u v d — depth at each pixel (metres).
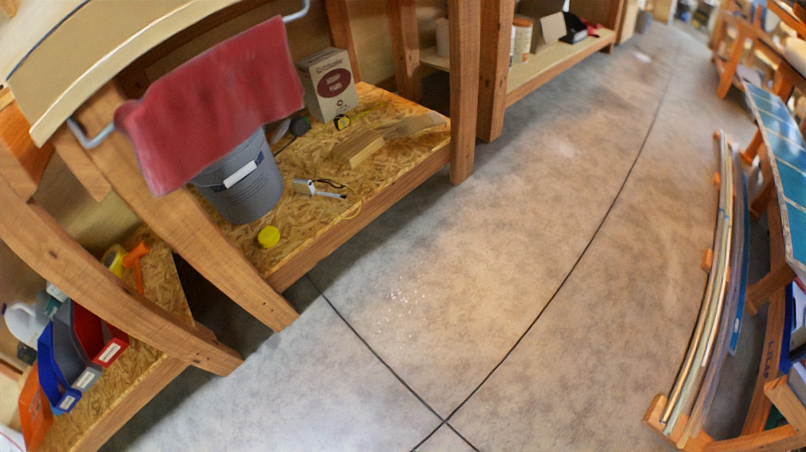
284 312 0.780
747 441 0.250
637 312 0.731
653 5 3.136
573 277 0.831
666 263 0.805
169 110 0.302
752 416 0.317
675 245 0.838
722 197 0.859
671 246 0.839
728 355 0.560
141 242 0.729
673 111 1.361
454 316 0.807
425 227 0.990
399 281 0.886
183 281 0.946
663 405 0.524
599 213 0.957
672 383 0.579
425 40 1.443
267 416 0.668
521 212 0.991
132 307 0.411
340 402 0.691
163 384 0.595
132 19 0.186
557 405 0.627
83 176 0.252
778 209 0.614
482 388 0.684
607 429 0.559
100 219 0.750
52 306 0.519
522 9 1.404
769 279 0.506
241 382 0.726
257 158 0.707
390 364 0.745
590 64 1.711
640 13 2.181
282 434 0.639
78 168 0.240
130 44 0.201
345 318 0.831
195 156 0.362
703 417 0.452
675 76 1.714
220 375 0.711
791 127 0.420
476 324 0.787
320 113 1.036
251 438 0.628
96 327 0.576
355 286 0.888
